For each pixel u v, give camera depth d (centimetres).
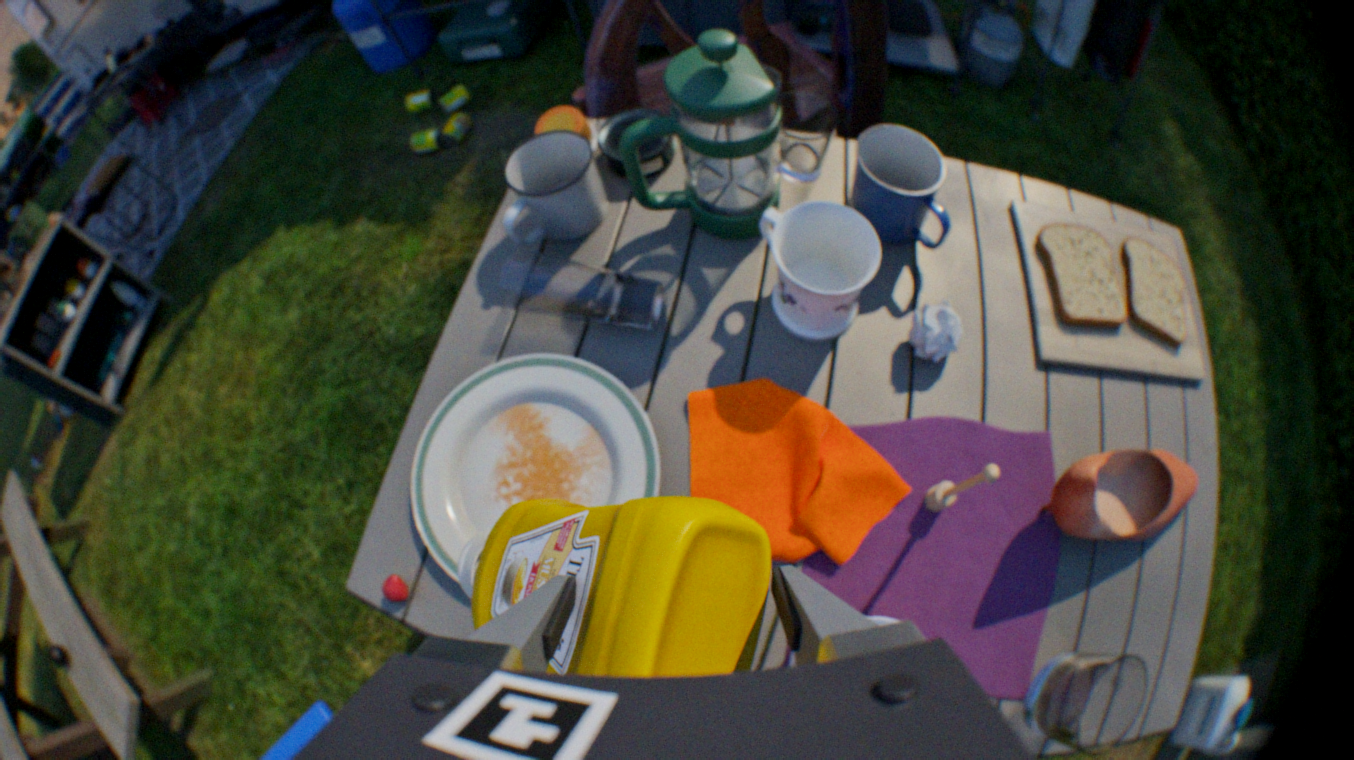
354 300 158.8
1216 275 71.2
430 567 43.3
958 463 34.4
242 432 148.3
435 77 207.7
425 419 50.4
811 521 34.5
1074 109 114.5
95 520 156.4
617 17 60.1
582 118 55.8
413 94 206.1
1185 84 96.2
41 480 182.4
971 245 41.9
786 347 43.6
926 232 44.1
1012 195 42.5
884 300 42.6
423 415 50.6
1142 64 75.7
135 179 303.0
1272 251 55.9
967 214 43.4
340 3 187.9
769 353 43.9
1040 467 31.2
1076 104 114.0
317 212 184.6
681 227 52.2
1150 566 21.7
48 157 427.5
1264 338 52.7
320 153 206.5
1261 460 42.5
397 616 41.9
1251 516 39.2
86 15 271.5
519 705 5.9
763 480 39.2
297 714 100.9
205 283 192.8
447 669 6.9
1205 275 74.2
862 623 8.2
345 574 118.2
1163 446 25.6
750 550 12.3
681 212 53.0
